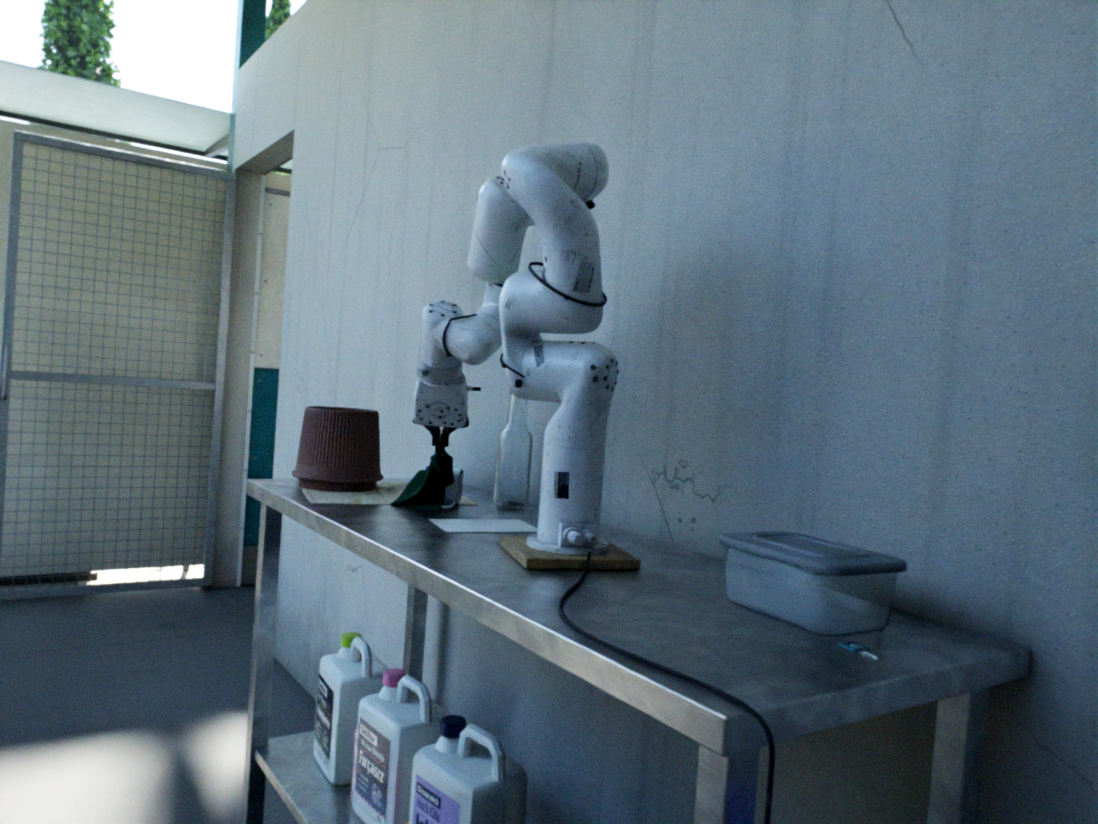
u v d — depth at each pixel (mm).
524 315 1255
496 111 2069
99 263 4135
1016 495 1003
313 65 3258
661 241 1546
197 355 4414
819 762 1215
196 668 3150
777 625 994
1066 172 973
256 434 4370
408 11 2535
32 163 3956
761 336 1340
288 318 3378
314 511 1557
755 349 1349
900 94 1154
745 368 1364
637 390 1584
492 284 1498
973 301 1057
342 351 2865
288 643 3199
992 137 1046
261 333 4353
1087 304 948
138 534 4308
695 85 1490
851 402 1197
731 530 1374
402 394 2449
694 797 1416
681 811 1440
